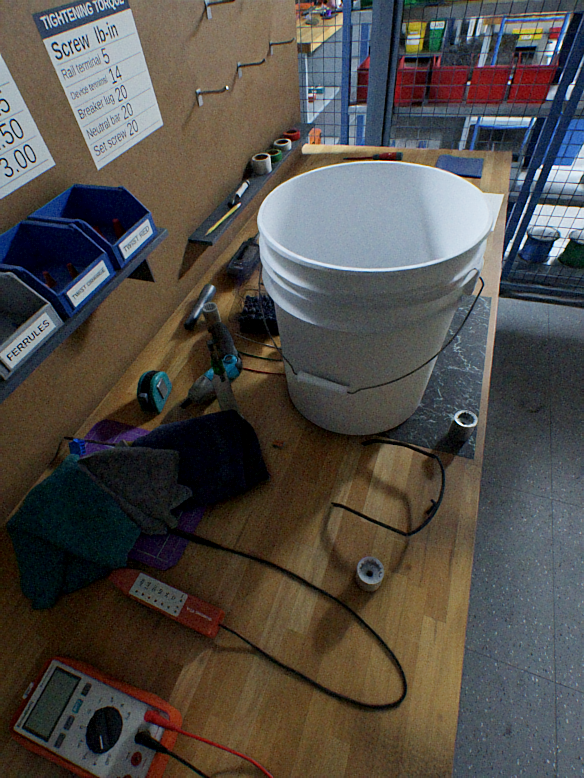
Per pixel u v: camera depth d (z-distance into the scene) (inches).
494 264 39.76
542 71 62.00
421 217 25.48
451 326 34.83
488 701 46.16
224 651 21.22
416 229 26.21
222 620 21.97
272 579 23.25
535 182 76.70
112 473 26.01
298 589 22.78
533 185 76.06
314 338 22.23
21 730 18.58
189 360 35.34
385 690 19.54
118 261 23.50
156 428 29.37
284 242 25.80
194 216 39.35
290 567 23.57
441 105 68.79
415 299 18.96
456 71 65.58
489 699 46.26
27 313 21.30
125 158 29.74
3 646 22.39
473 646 49.57
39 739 18.31
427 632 20.88
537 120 74.85
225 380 26.37
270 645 21.19
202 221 40.81
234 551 24.28
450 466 26.62
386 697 19.37
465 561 22.86
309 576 23.16
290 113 54.17
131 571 23.26
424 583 22.35
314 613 21.94
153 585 22.64
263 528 25.20
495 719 45.13
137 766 17.41
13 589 24.31
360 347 21.44
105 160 28.11
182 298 40.65
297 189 24.47
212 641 21.56
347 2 61.26
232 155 43.19
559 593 52.26
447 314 20.34
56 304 20.76
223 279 42.59
